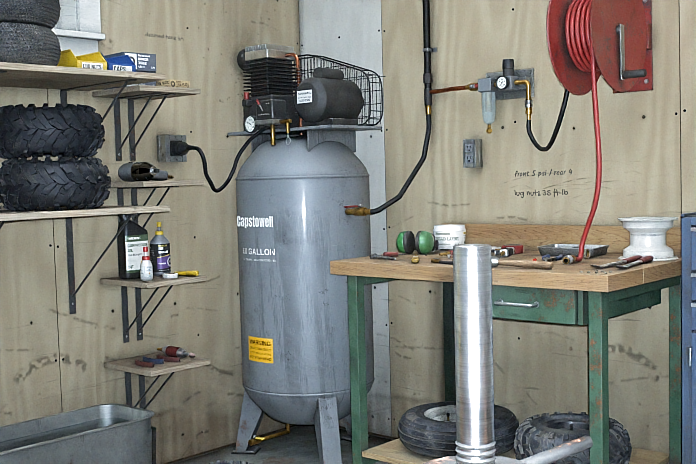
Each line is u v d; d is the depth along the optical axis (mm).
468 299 761
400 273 2964
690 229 2508
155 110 3537
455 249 767
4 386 3105
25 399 3162
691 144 2983
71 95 3272
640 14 2974
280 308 3443
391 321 3848
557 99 3288
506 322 3482
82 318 3321
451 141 3597
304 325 3433
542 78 3322
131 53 3229
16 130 2788
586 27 2819
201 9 3690
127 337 3458
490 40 3454
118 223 3425
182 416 3657
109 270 3401
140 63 3254
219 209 3778
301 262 3419
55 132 2814
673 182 3029
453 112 3582
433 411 3257
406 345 3803
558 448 829
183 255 3648
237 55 3833
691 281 2502
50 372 3231
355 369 3169
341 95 3470
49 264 3221
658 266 2731
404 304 3797
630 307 2834
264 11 3938
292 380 3449
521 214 3412
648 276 2682
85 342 3332
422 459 3067
